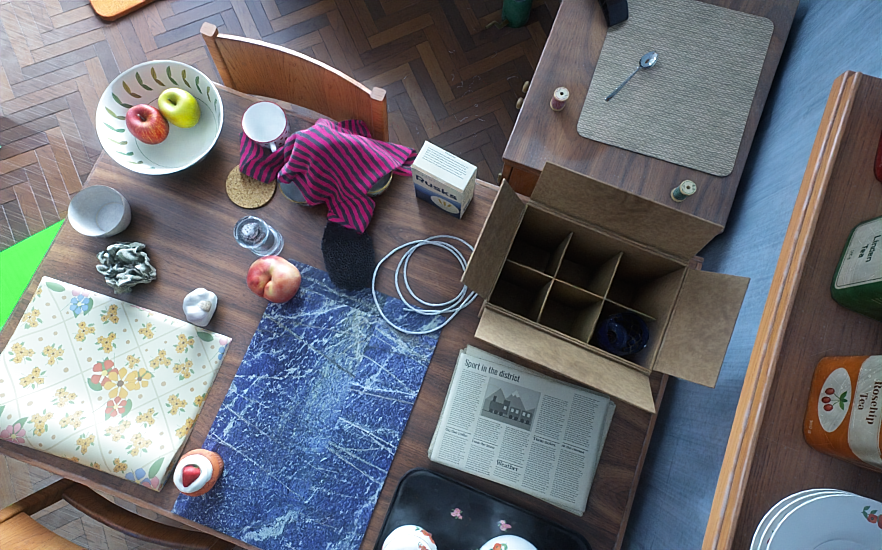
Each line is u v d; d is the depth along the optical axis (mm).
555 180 746
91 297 985
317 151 903
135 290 990
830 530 404
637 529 928
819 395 441
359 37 1918
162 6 1948
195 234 1008
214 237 1007
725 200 973
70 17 1942
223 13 1941
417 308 972
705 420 833
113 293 989
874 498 439
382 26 1925
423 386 949
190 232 1009
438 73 1888
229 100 1059
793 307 468
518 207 780
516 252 989
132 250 962
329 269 966
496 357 939
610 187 718
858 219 482
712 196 975
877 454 377
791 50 1053
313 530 904
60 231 1038
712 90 1011
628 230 771
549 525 899
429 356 955
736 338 832
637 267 866
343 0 1946
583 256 925
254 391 948
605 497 910
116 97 988
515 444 908
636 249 790
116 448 914
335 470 921
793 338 463
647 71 1021
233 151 1039
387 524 901
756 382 457
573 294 859
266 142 977
